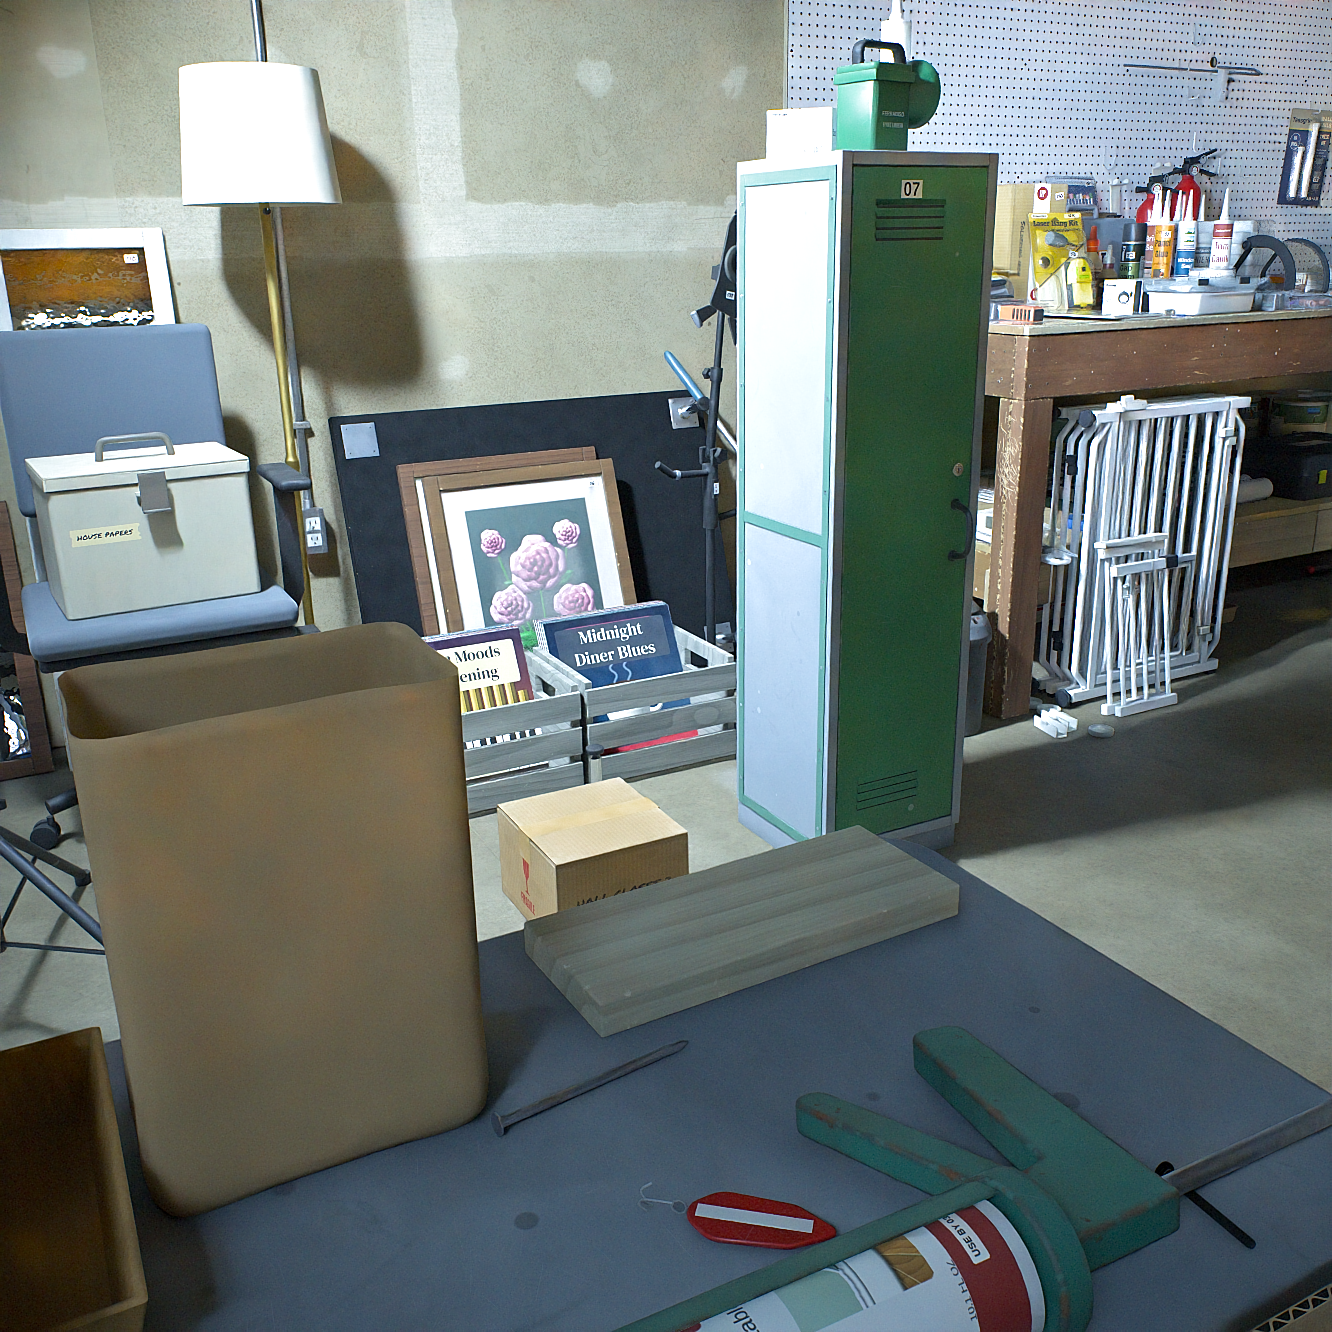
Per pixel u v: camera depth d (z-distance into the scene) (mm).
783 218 2043
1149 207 3910
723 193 3351
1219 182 4134
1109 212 3822
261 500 3007
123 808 431
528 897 2132
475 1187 501
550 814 2163
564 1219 484
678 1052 583
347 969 490
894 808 2290
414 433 3086
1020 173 3754
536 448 3224
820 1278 384
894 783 2269
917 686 2237
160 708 512
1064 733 2909
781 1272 386
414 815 484
